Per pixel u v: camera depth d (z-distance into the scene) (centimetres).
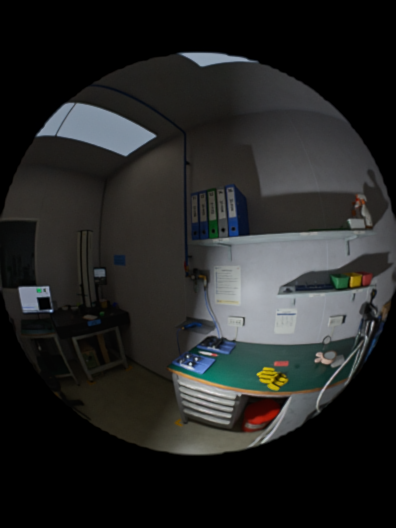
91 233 175.2
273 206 104.5
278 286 102.8
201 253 134.2
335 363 47.5
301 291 79.0
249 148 111.0
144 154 178.2
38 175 110.8
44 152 88.3
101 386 114.4
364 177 55.5
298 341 91.0
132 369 171.4
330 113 51.7
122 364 178.9
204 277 125.4
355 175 62.4
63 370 89.8
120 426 53.7
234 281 119.7
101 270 182.2
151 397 119.2
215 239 96.1
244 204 107.3
